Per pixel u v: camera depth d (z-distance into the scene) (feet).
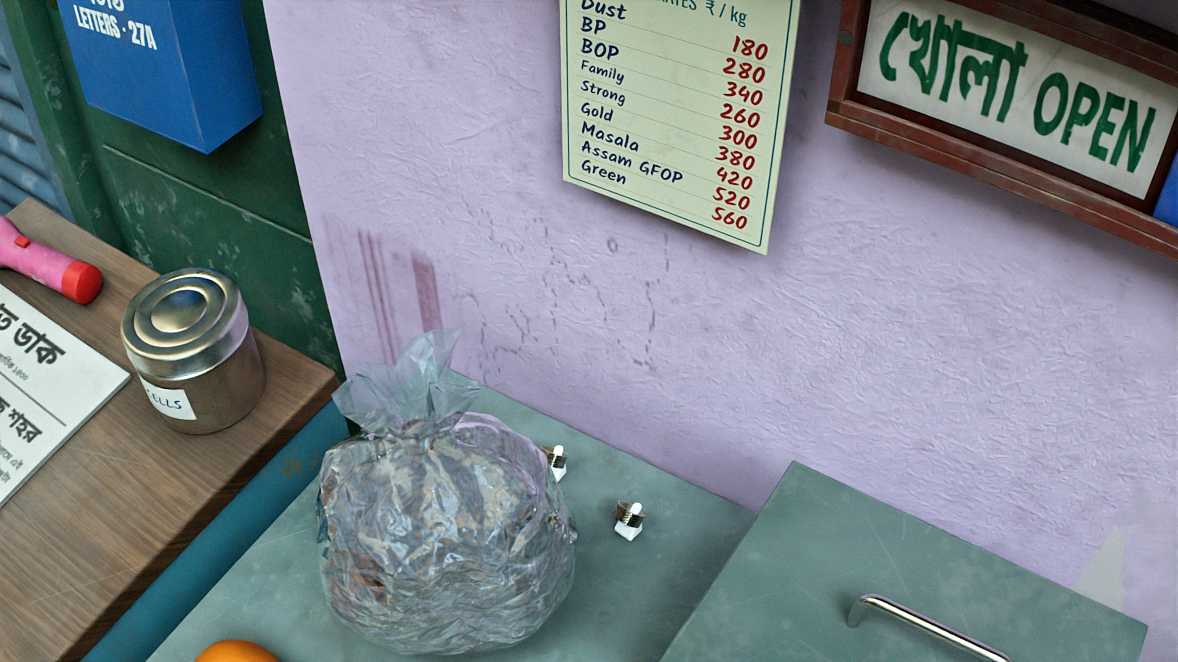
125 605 2.097
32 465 2.291
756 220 1.774
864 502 1.860
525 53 1.880
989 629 1.648
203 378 2.282
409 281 2.596
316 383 2.541
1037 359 1.672
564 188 2.063
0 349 2.591
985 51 1.333
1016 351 1.689
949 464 1.957
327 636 1.952
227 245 3.943
